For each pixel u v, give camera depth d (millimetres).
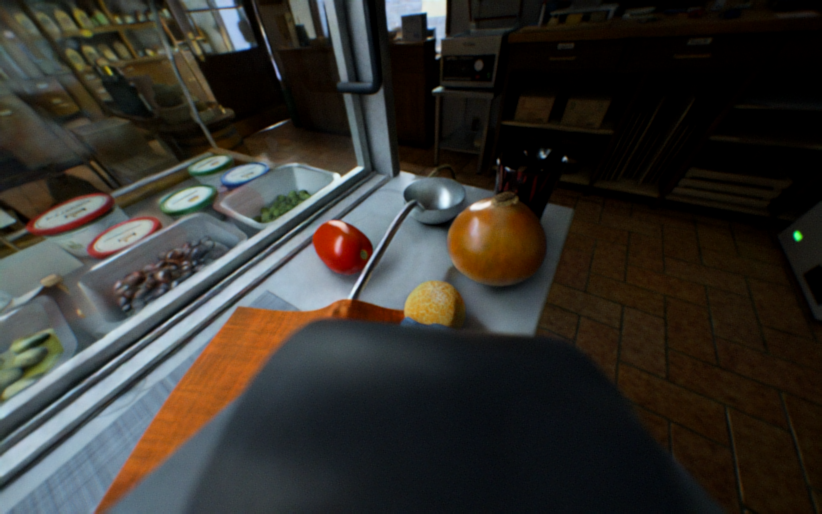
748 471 767
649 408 900
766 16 1071
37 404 191
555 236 281
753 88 1339
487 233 195
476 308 227
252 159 662
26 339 281
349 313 186
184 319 247
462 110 2441
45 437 184
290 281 272
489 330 211
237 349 218
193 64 3710
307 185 508
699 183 1477
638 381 963
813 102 1147
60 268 341
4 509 158
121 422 187
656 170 1608
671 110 1601
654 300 1191
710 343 1033
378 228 322
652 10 1465
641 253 1397
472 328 214
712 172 1421
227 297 262
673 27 1153
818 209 1192
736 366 966
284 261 293
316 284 265
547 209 316
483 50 1658
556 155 249
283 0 2817
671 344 1046
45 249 325
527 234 191
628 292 1234
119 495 156
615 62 1322
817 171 1212
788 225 1436
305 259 294
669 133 1459
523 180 231
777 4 1133
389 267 272
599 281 1295
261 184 473
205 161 611
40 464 174
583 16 1614
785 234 1303
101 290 335
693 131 1469
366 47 301
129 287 331
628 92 1616
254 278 269
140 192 622
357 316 191
